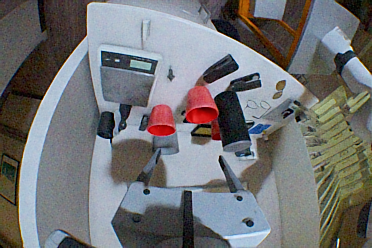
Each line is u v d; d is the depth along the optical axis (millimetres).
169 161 646
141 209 81
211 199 101
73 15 727
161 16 249
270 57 609
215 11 943
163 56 345
